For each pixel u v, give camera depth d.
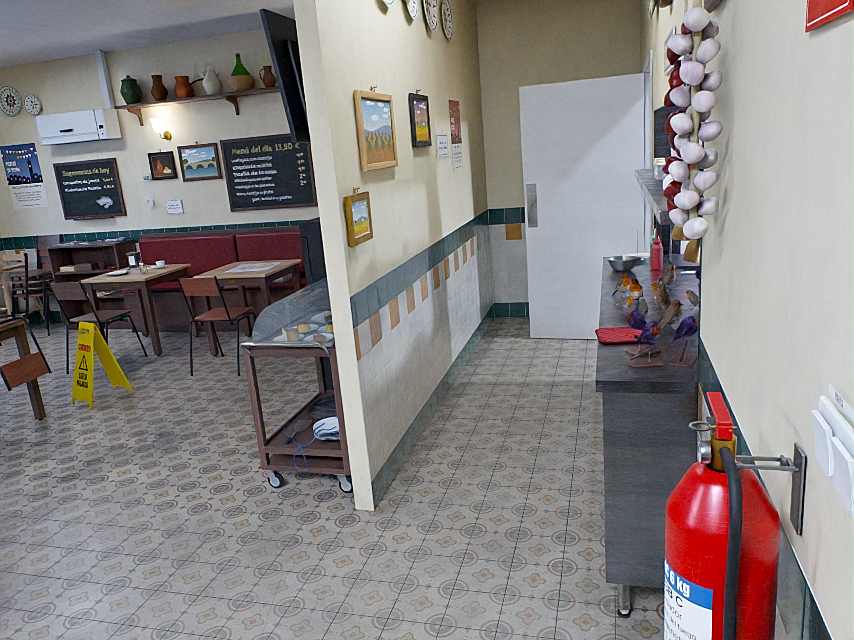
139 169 7.016
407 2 3.727
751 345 1.226
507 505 3.090
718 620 0.907
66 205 7.364
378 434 3.210
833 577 0.780
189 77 6.586
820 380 0.819
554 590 2.484
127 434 4.325
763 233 1.117
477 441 3.778
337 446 3.312
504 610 2.402
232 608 2.542
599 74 5.582
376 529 2.988
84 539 3.117
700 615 0.919
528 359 5.101
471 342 5.339
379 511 3.135
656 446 2.084
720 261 1.566
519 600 2.447
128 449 4.089
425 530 2.946
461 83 5.114
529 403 4.254
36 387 4.665
